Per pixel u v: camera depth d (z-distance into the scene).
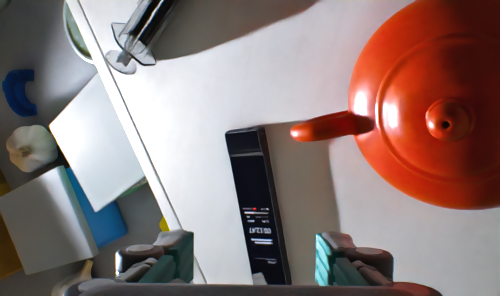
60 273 0.632
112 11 0.275
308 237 0.235
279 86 0.224
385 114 0.138
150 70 0.269
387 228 0.210
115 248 0.551
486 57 0.119
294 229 0.238
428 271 0.204
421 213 0.200
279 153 0.233
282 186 0.237
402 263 0.210
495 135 0.119
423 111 0.126
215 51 0.241
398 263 0.211
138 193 0.506
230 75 0.239
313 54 0.211
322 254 0.149
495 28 0.124
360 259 0.127
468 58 0.121
